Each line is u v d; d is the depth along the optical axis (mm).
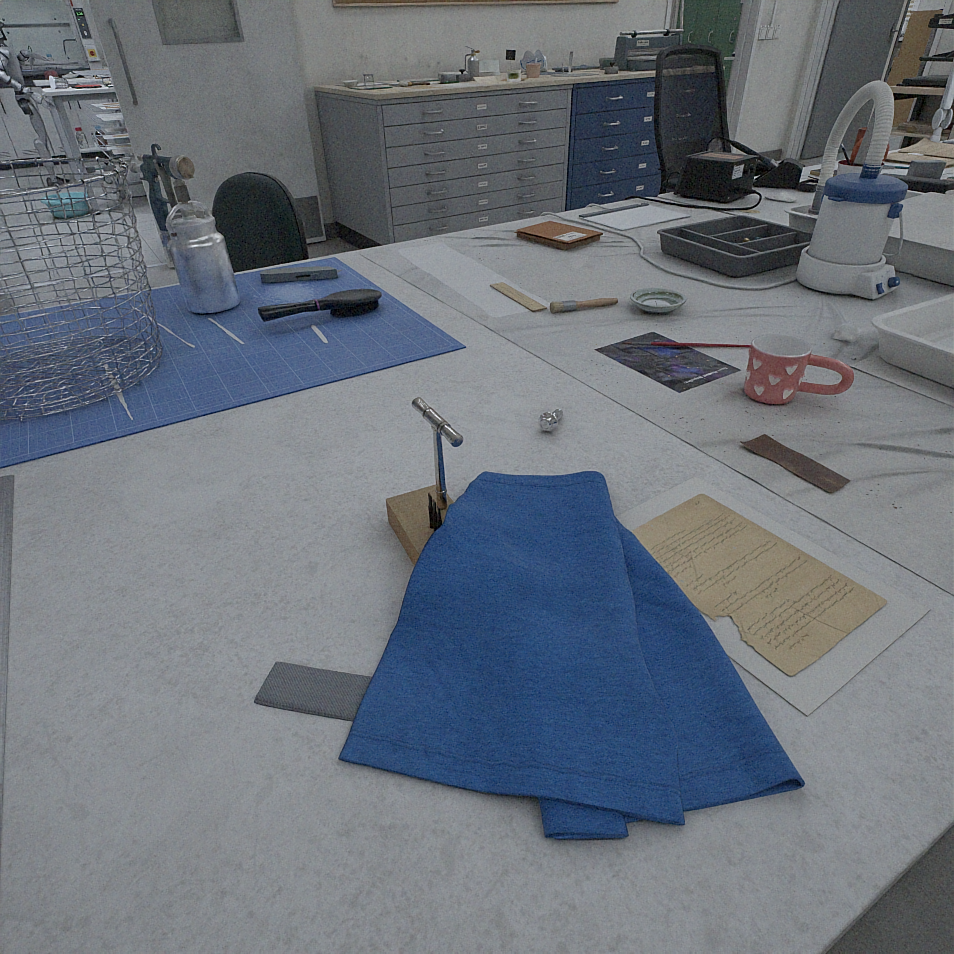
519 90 3705
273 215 1563
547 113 3871
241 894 382
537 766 427
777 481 706
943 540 620
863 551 612
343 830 411
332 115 3850
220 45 3549
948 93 2375
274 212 1560
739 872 385
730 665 487
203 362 1000
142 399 903
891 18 6122
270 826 415
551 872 388
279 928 367
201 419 857
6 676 517
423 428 823
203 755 457
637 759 432
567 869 389
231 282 1171
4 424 854
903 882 1058
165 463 771
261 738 466
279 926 368
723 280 1255
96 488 732
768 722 466
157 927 370
